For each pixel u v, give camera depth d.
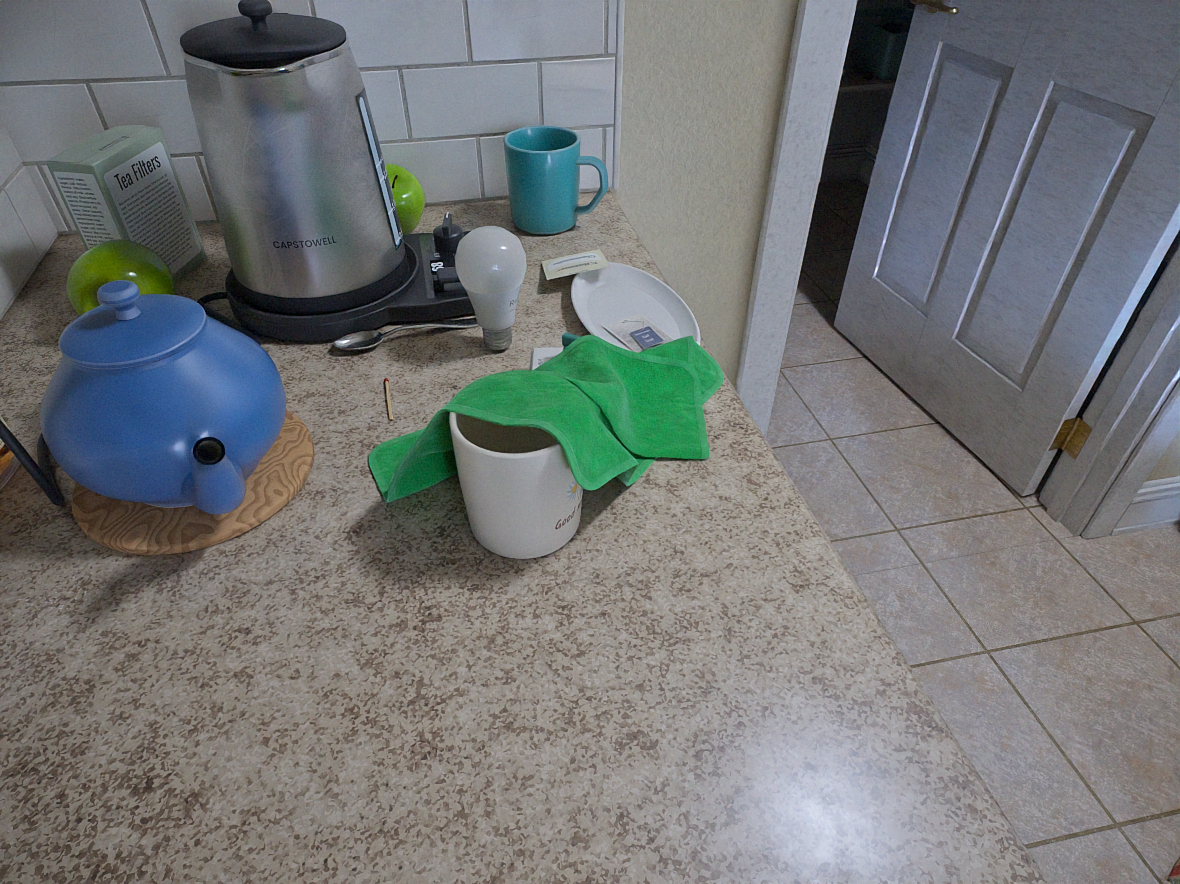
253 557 0.504
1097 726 1.397
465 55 0.831
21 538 0.517
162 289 0.683
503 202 0.938
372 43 0.805
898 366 2.150
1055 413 1.688
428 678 0.435
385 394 0.639
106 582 0.489
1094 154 1.492
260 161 0.608
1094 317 1.555
